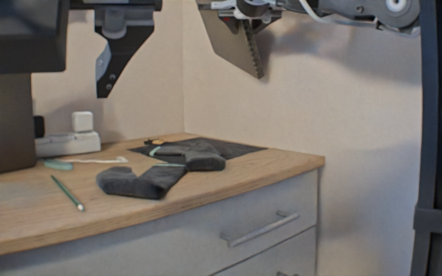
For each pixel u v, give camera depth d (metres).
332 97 0.716
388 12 0.400
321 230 0.730
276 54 0.811
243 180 0.565
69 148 0.709
